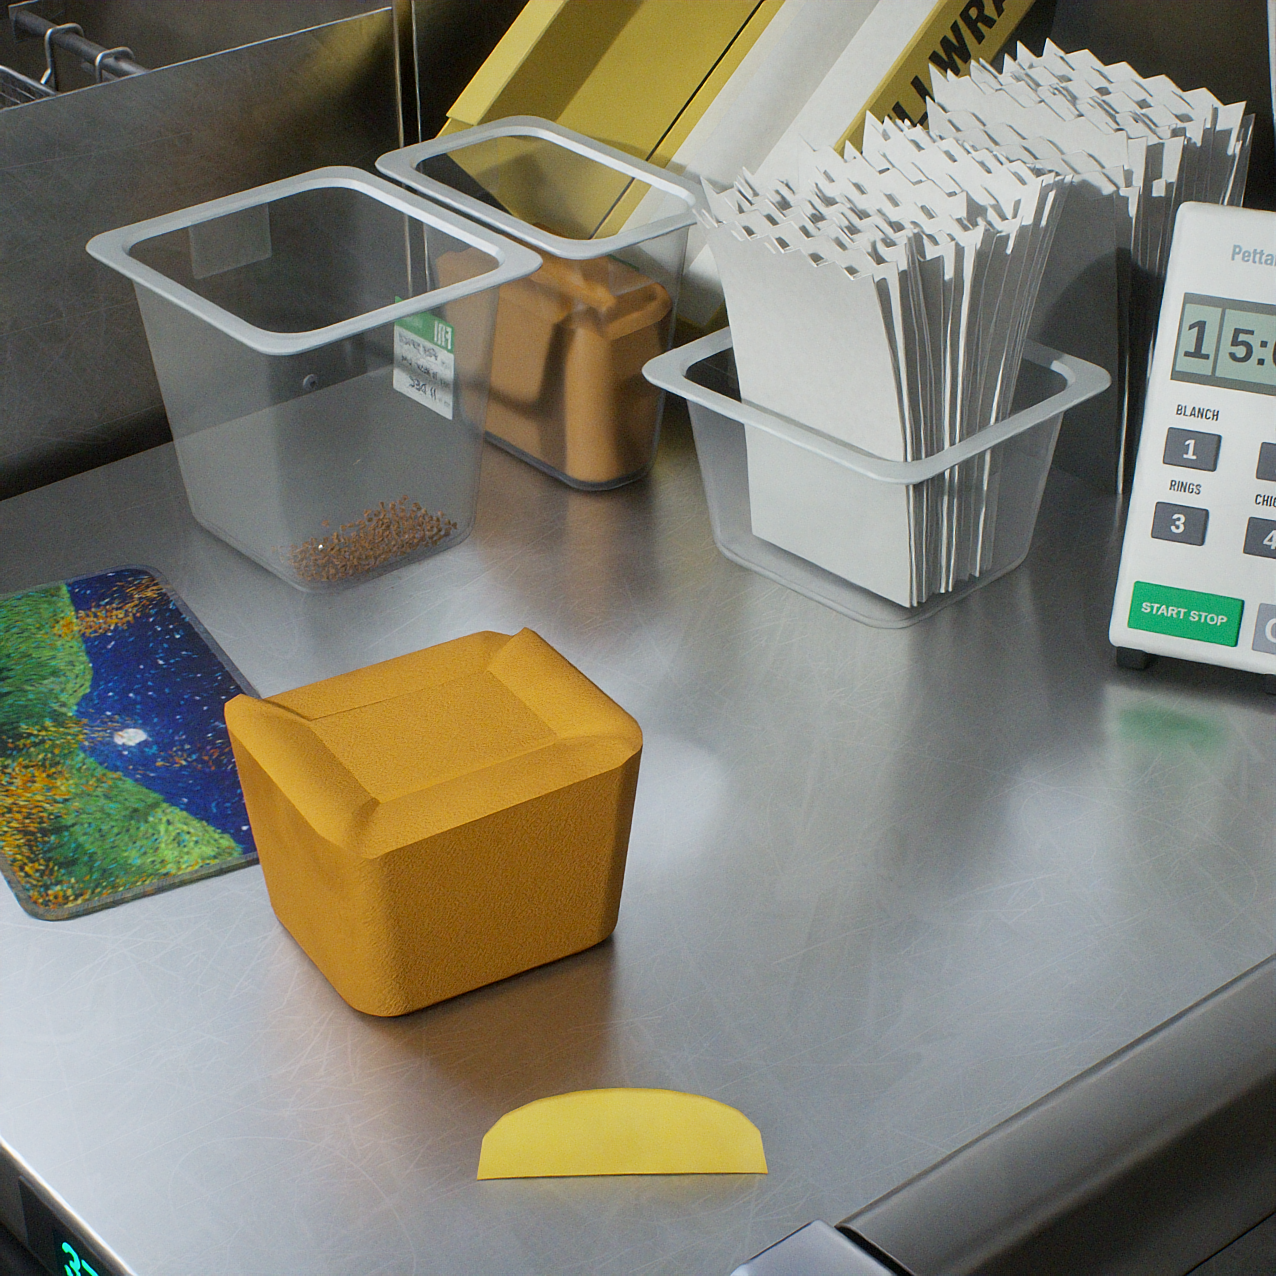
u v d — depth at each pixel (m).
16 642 1.341
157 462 1.504
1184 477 1.286
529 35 1.516
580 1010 1.100
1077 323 1.426
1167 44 1.561
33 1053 1.082
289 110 1.516
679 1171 1.018
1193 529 1.285
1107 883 1.168
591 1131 1.021
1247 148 1.418
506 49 1.524
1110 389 1.430
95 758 1.254
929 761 1.248
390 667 1.143
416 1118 1.047
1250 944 1.131
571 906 1.109
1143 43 1.574
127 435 1.529
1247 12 1.510
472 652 1.153
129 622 1.356
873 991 1.108
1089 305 1.412
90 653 1.332
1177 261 1.276
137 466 1.500
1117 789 1.227
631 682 1.307
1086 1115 0.998
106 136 1.448
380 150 1.566
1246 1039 1.032
